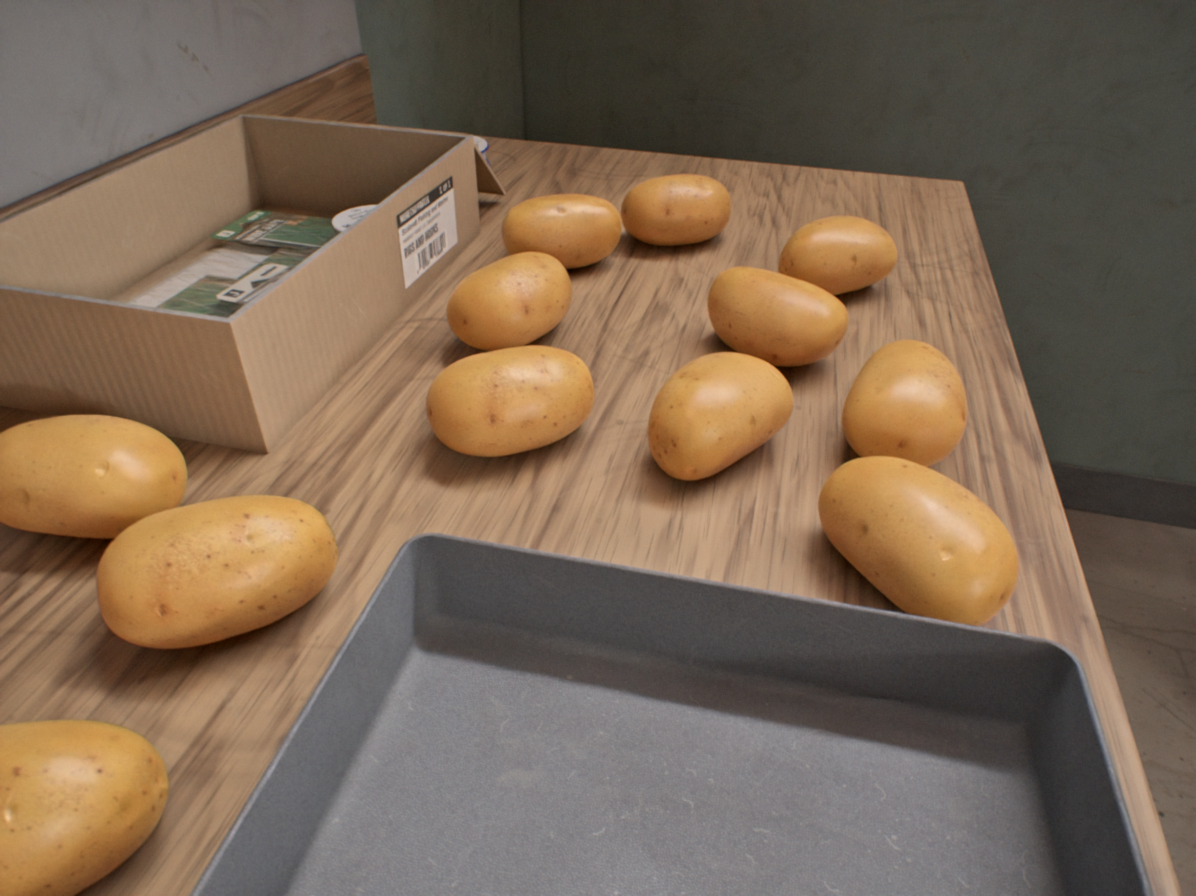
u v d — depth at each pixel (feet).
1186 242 4.558
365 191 2.397
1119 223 4.586
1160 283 4.718
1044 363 5.168
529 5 4.689
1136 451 5.361
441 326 1.943
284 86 2.680
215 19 2.328
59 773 0.823
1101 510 5.660
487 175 2.459
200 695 1.106
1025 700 1.032
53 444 1.245
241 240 2.206
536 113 5.043
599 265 2.233
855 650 1.051
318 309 1.621
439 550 1.118
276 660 1.154
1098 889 0.821
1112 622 4.892
